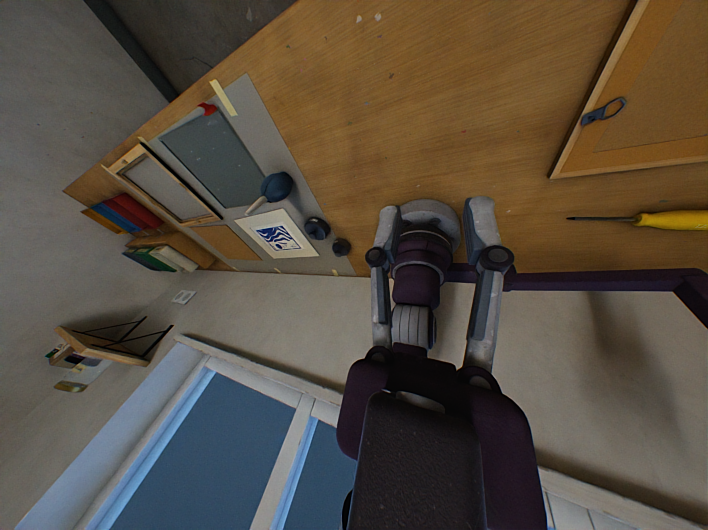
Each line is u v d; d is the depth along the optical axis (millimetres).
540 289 295
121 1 931
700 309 207
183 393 766
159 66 1116
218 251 875
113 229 946
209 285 1033
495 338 65
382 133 309
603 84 202
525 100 236
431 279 302
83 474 581
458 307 509
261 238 675
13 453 661
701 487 245
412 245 332
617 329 376
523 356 394
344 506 56
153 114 1116
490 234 82
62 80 846
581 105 224
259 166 430
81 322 894
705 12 159
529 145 269
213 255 940
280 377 507
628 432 291
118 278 997
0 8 726
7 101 739
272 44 261
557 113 237
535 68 214
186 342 728
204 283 1067
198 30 936
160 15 931
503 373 386
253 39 262
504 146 277
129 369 768
